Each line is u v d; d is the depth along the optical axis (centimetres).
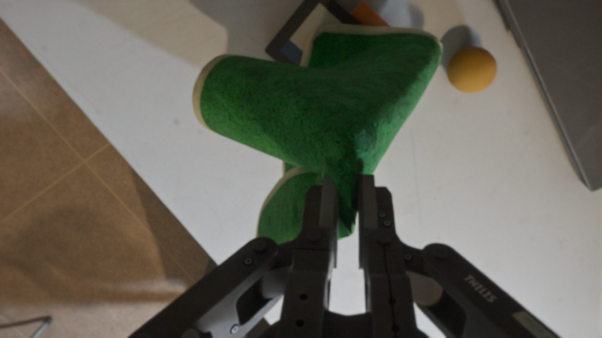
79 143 117.0
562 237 42.0
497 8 34.5
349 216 17.4
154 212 124.3
